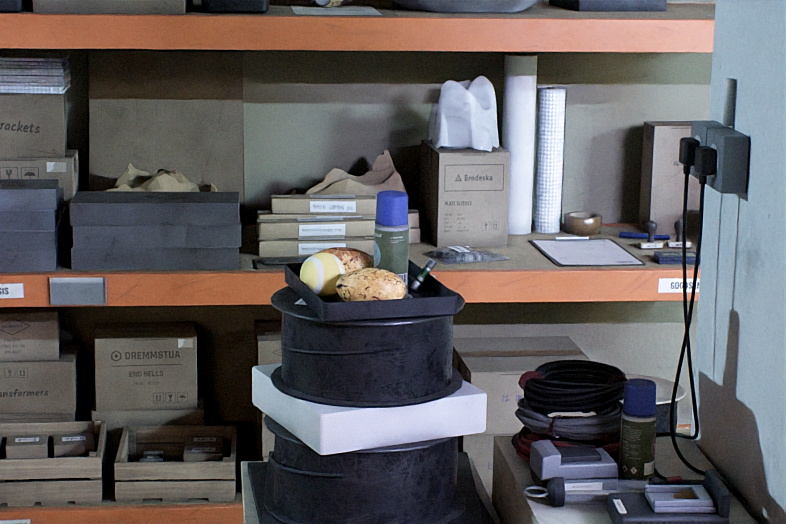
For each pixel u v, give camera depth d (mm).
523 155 4625
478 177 4463
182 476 4299
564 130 4678
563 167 4697
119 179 4472
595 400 2537
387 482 2463
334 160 4750
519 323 4910
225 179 4630
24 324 4512
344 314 2398
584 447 2495
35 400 4541
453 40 4078
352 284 2443
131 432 4549
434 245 4512
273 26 4027
